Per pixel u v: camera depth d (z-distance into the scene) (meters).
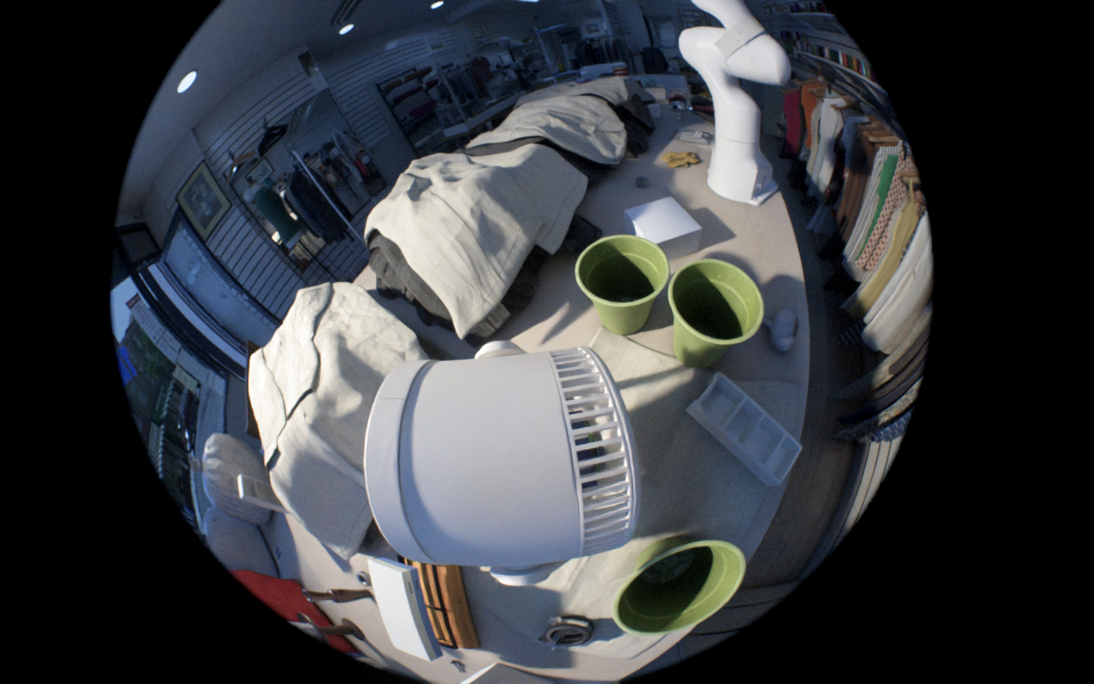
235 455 0.274
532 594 0.144
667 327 0.336
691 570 0.099
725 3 0.122
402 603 0.089
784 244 0.317
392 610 0.077
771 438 0.169
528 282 0.427
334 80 2.164
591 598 0.122
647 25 2.752
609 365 0.333
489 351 0.215
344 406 0.263
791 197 1.234
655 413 0.268
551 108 0.624
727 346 0.201
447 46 3.322
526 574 0.089
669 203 0.418
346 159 1.947
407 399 0.129
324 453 0.217
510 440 0.109
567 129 0.595
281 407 0.288
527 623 0.104
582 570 0.159
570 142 0.574
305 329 0.387
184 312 0.864
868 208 0.254
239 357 1.513
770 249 0.328
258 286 1.656
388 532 0.078
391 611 0.075
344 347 0.341
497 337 0.432
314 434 0.217
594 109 0.616
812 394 0.553
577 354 0.164
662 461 0.225
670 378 0.288
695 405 0.225
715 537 0.124
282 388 0.321
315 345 0.342
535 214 0.389
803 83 0.521
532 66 4.943
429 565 0.178
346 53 2.073
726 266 0.244
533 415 0.119
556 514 0.087
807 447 0.424
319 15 0.852
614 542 0.085
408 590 0.109
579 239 0.475
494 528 0.084
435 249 0.381
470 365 0.164
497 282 0.375
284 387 0.323
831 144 0.485
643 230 0.398
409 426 0.113
